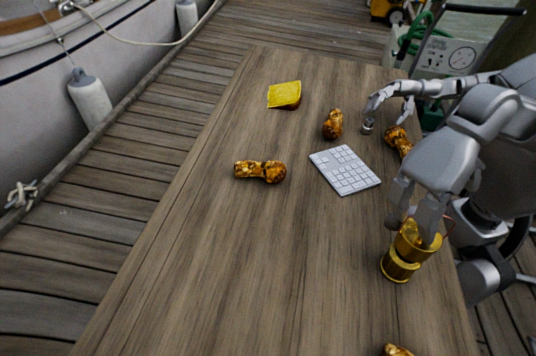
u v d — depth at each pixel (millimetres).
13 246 1485
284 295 548
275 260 592
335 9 4233
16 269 1415
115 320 496
